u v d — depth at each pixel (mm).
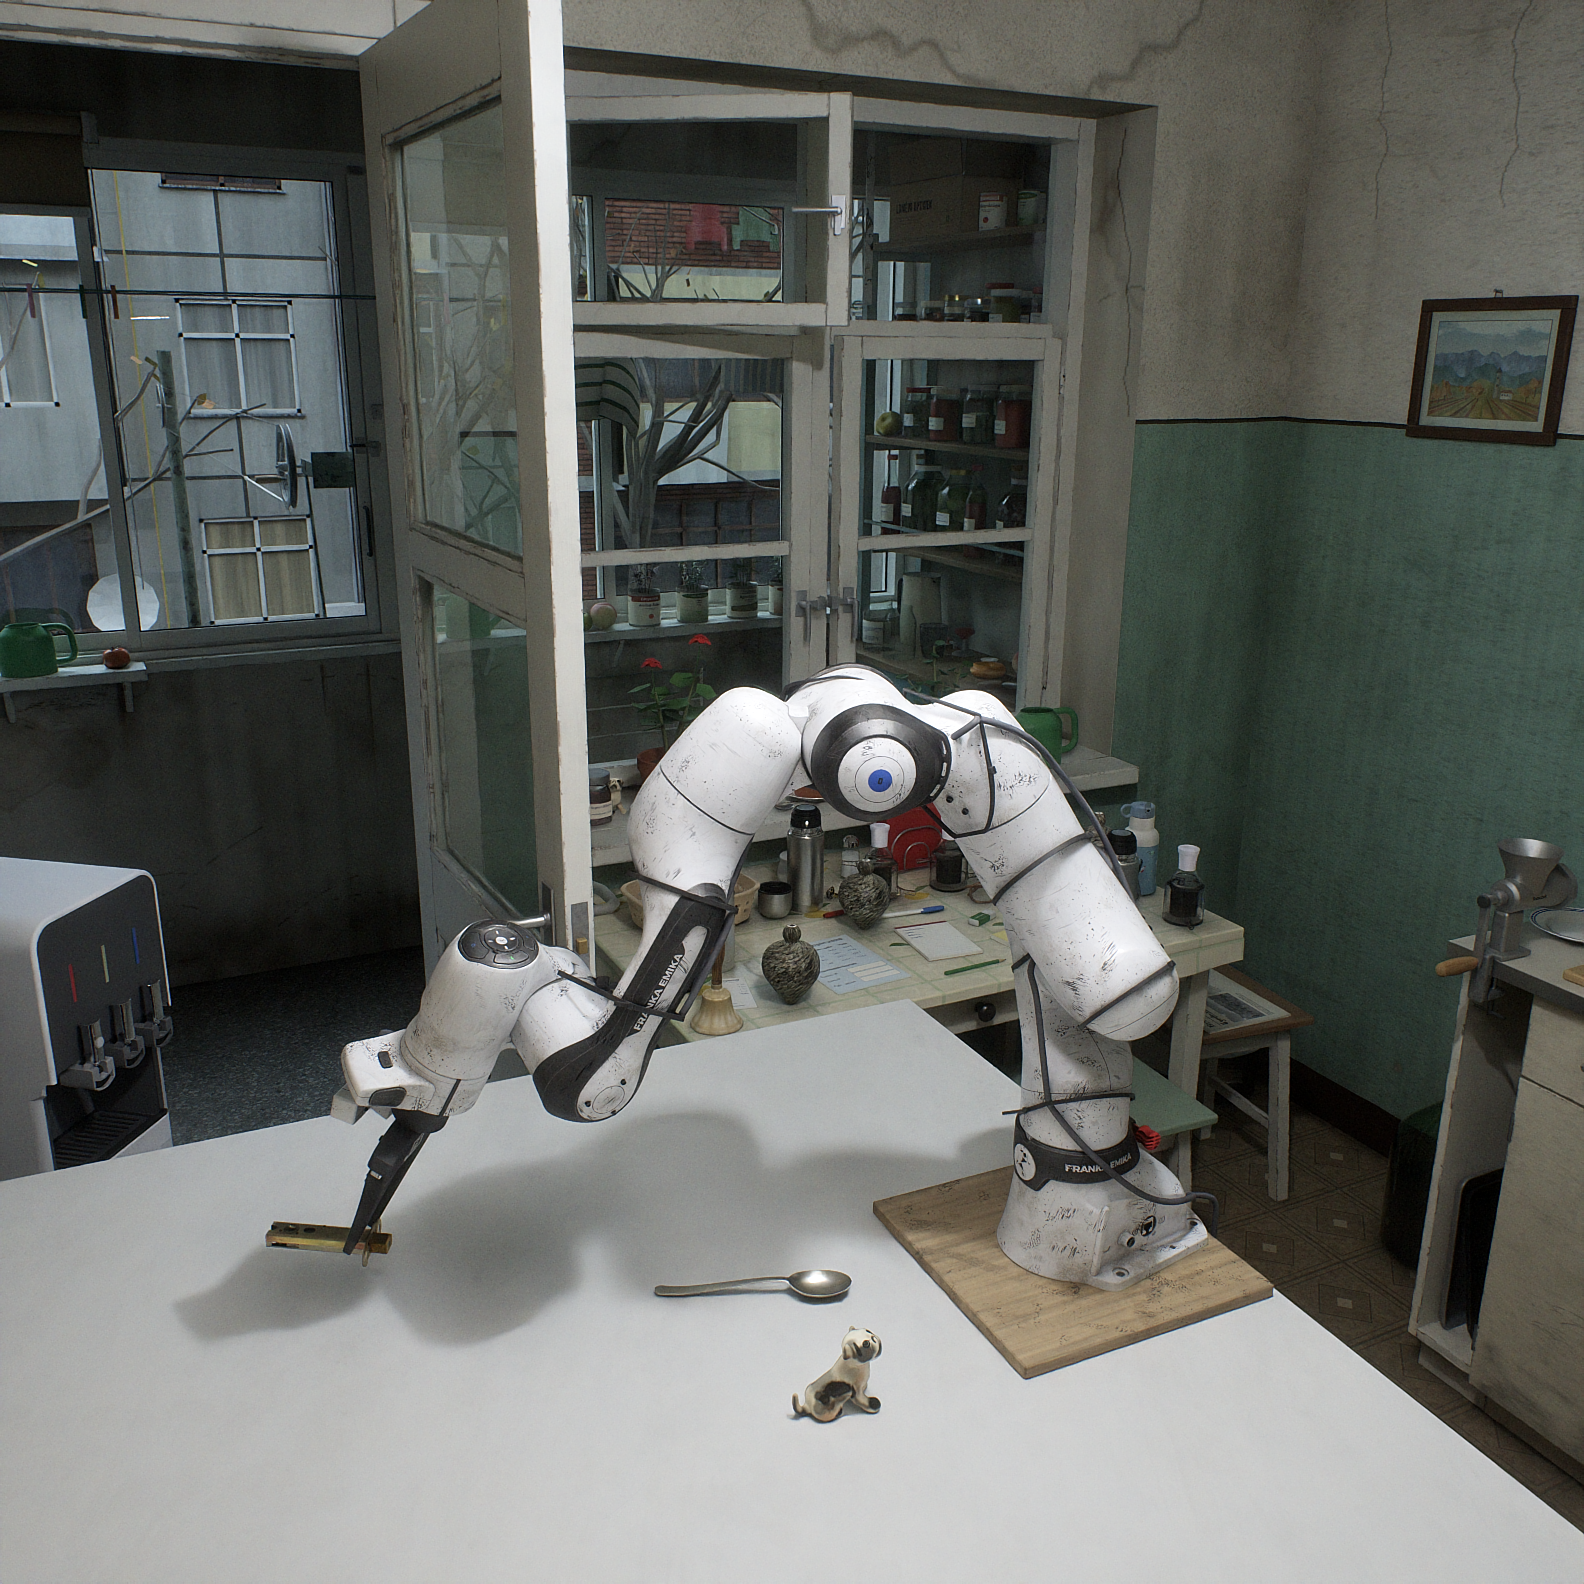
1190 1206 2702
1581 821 2785
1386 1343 2703
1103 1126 1438
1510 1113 2546
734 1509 1197
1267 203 3137
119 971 2064
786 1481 1227
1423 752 3094
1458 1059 2437
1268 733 3491
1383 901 3241
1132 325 3102
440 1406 1311
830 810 2941
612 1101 1313
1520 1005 2473
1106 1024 1330
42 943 1908
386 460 4052
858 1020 2071
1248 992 3126
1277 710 3456
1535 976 2232
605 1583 1125
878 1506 1202
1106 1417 1304
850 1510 1197
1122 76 2894
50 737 3840
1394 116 2960
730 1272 1504
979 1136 1768
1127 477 3177
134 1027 2066
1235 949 2678
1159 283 3066
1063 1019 1462
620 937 2608
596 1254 1532
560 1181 1666
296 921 4270
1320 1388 1343
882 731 1226
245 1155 1714
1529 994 2477
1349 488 3181
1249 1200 3155
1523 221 2736
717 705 1296
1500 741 2922
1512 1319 2378
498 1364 1366
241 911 4189
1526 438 2771
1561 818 2822
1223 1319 1437
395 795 4304
